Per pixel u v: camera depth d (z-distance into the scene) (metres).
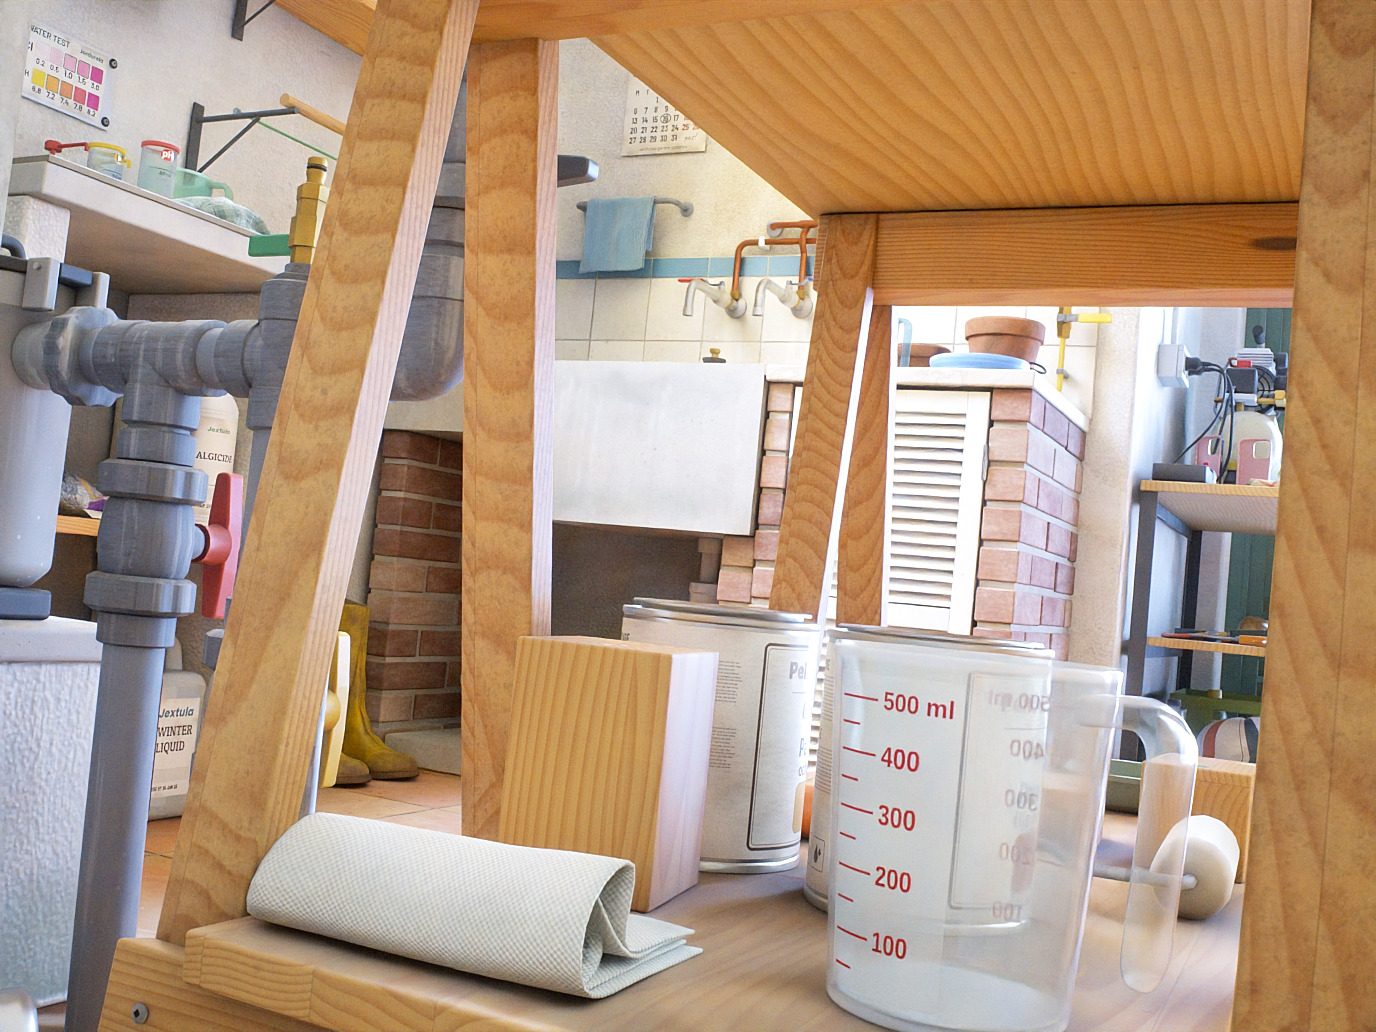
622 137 3.415
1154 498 2.844
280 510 0.525
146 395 1.108
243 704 0.508
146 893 1.635
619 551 3.309
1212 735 3.006
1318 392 0.377
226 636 0.520
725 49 0.770
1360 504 0.365
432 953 0.428
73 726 1.214
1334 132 0.393
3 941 1.156
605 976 0.434
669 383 2.635
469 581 0.658
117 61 2.286
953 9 0.688
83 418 2.283
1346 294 0.380
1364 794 0.346
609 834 0.546
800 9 0.563
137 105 2.341
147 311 2.311
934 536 2.405
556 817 0.554
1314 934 0.343
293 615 0.508
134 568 1.096
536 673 0.562
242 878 0.487
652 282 3.319
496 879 0.438
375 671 2.916
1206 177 0.900
